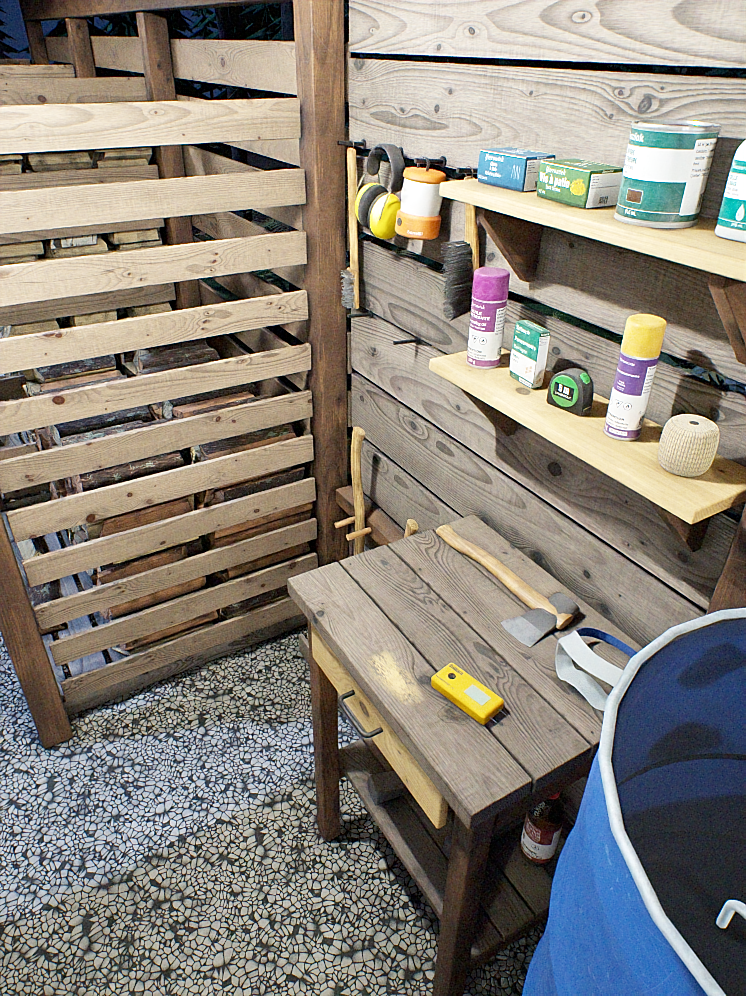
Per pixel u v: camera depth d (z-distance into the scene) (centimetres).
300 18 160.2
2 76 338.1
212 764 211.5
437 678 121.4
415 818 165.0
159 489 197.0
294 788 205.0
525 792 108.4
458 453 169.1
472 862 115.7
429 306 163.1
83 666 230.3
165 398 185.1
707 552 115.1
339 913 175.8
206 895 179.1
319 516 233.1
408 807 167.3
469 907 124.4
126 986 161.7
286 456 214.2
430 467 182.0
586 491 135.3
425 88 143.5
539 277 130.6
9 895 178.5
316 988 161.8
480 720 115.5
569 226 99.4
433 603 141.2
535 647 131.2
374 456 207.0
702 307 103.9
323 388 205.1
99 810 198.5
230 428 199.4
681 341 108.5
